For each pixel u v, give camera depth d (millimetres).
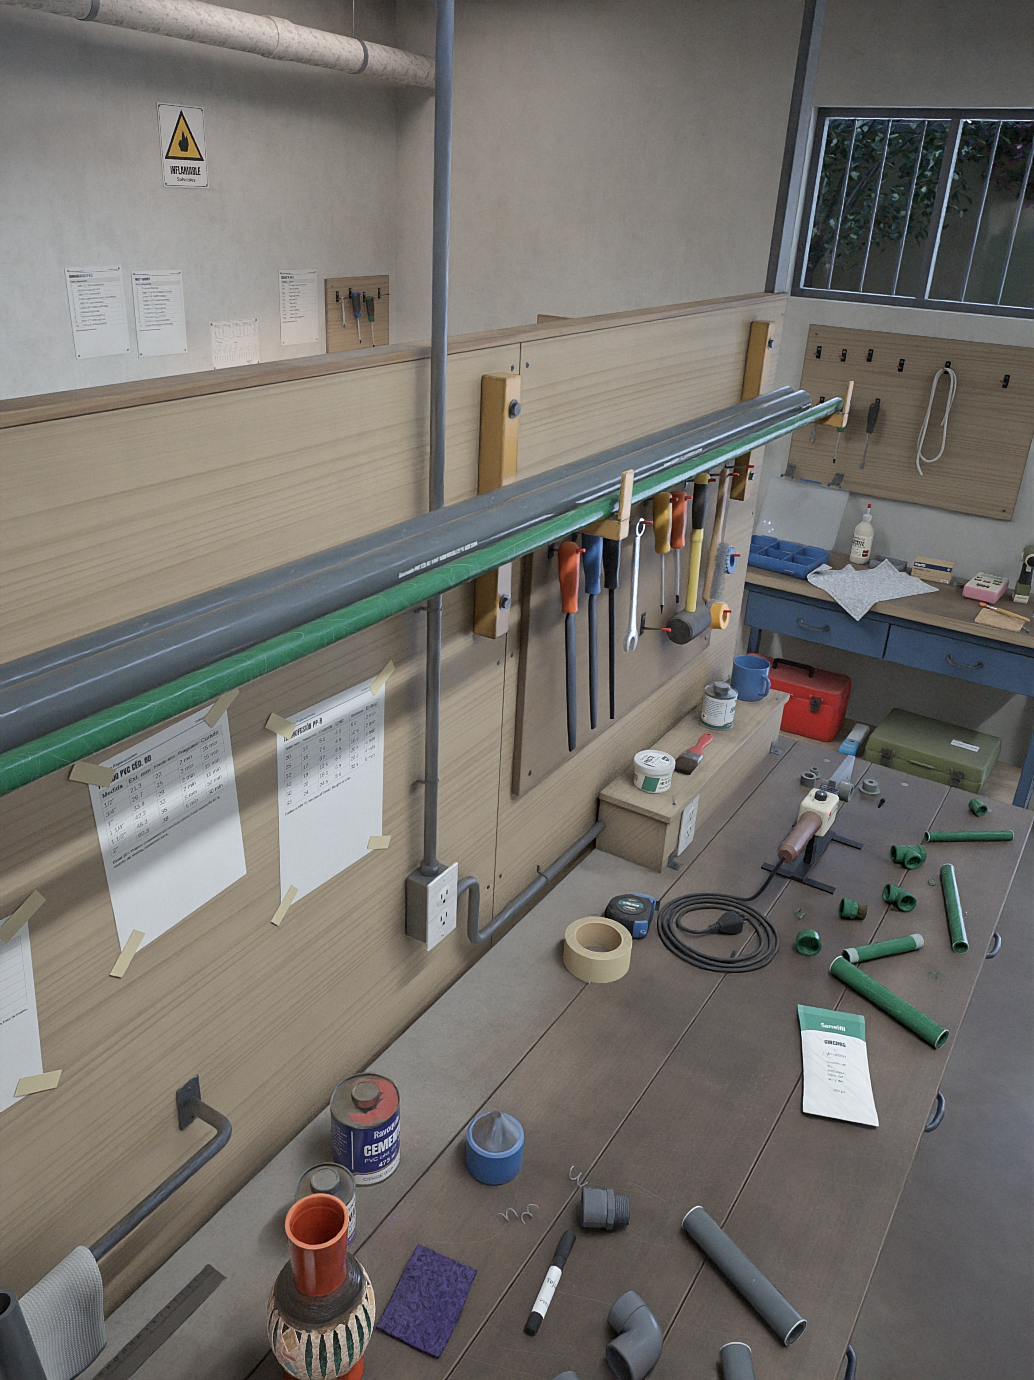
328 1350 1030
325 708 1229
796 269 3775
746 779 2320
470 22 4054
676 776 2057
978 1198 2407
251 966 1242
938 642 3453
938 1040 1593
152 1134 1171
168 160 3506
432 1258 1247
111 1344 1145
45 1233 1070
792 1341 1179
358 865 1379
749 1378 1112
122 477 905
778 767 2376
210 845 1124
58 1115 1041
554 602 1617
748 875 1992
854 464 3820
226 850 1148
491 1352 1156
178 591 992
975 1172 2471
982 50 3215
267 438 1037
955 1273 2234
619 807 1984
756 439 1670
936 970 1769
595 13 3793
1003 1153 2525
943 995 1714
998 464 3563
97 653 773
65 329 3357
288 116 3886
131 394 888
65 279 3311
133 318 3557
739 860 2036
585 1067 1538
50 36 3069
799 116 1996
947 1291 2196
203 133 3593
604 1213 1280
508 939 1790
